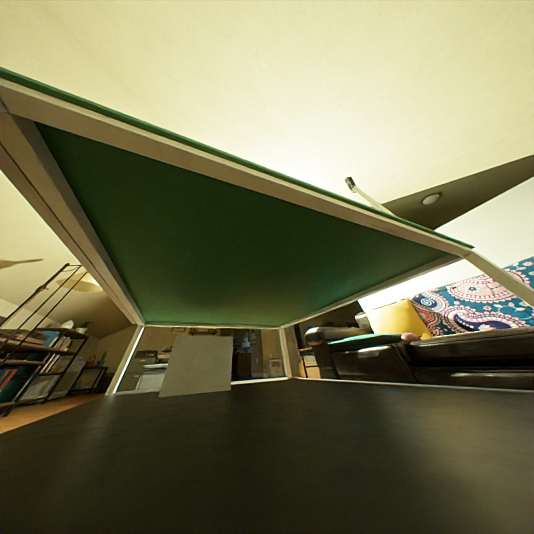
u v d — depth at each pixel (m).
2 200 1.099
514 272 0.952
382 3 0.565
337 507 0.123
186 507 0.131
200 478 0.164
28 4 0.676
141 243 0.518
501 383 0.553
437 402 0.383
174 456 0.210
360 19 0.606
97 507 0.136
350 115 0.959
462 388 0.524
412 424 0.266
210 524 0.115
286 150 1.305
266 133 1.171
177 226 0.465
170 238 0.505
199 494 0.143
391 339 1.014
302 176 1.618
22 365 1.755
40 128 0.268
